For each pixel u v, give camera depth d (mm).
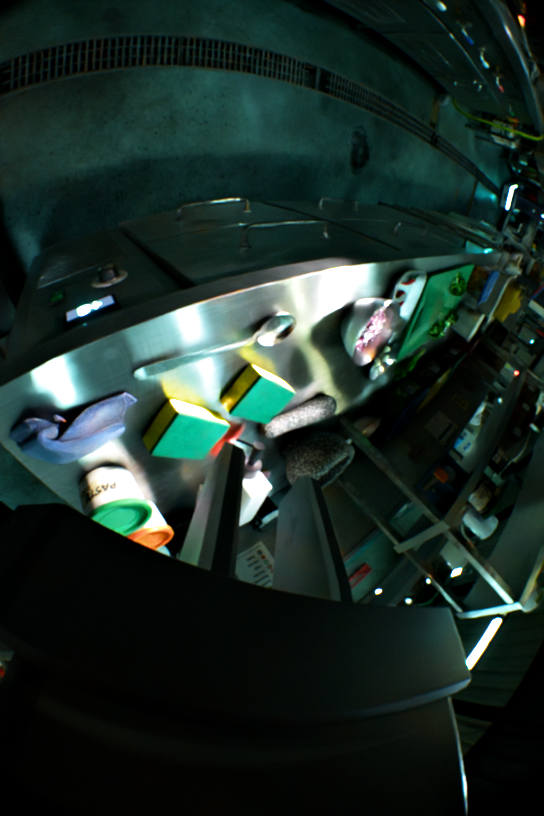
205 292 279
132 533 370
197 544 57
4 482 1037
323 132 902
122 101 457
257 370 364
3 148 331
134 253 512
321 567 64
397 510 841
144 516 342
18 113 278
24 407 203
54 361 202
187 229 565
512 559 532
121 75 378
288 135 849
